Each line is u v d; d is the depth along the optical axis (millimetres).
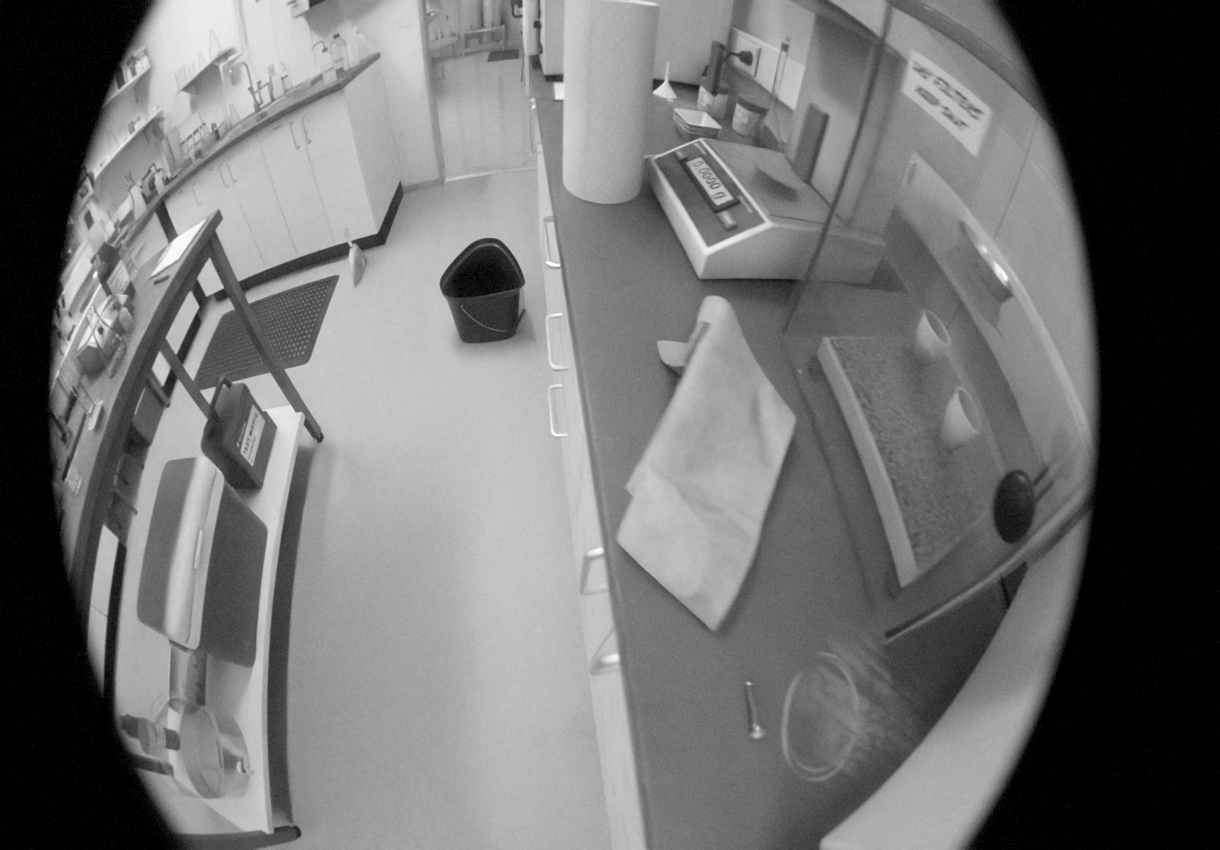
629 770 363
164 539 491
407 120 1993
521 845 681
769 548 251
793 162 305
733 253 379
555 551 1146
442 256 1912
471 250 1557
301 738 729
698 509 245
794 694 193
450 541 1143
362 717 818
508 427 1374
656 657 215
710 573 224
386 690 876
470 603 1046
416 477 1252
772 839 140
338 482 1215
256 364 1494
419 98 1915
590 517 581
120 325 369
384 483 1230
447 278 1460
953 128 102
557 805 752
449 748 815
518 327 1637
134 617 655
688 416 261
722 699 198
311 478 1212
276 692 783
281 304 1743
